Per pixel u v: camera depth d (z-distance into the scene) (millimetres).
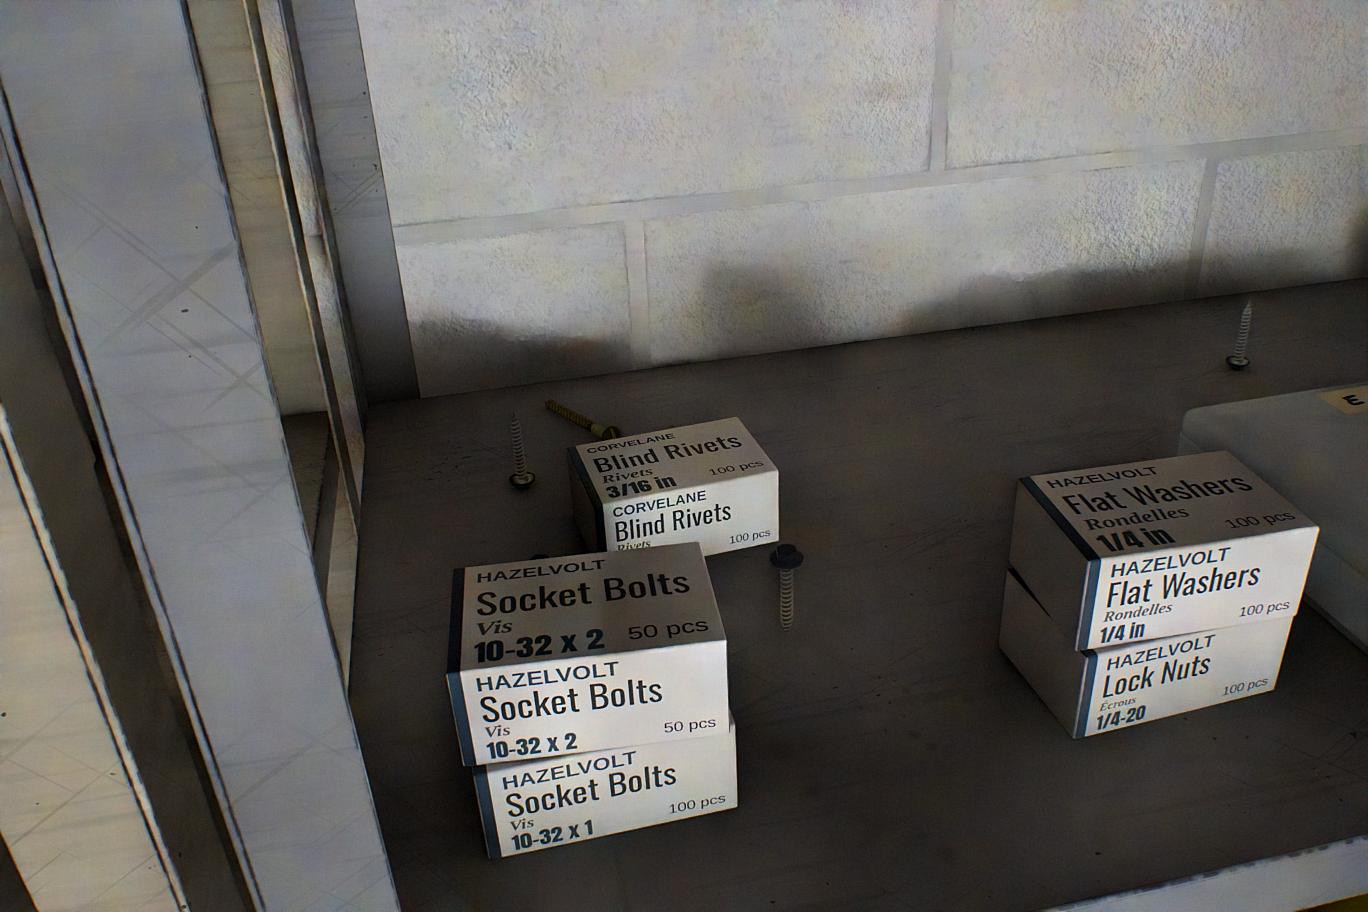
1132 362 718
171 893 288
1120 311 789
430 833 410
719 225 726
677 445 570
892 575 534
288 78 635
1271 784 409
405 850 404
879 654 485
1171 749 427
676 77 677
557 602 394
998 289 786
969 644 487
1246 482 438
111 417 227
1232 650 433
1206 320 769
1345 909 734
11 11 191
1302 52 747
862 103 707
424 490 624
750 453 559
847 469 620
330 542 633
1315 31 742
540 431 677
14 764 261
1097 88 731
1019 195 756
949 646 487
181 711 474
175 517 240
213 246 216
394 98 651
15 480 230
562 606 391
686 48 670
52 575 241
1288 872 384
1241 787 408
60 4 192
